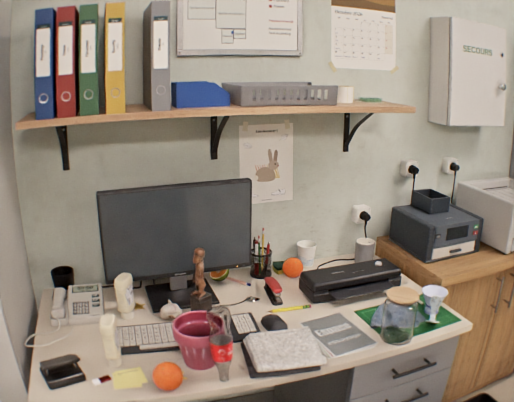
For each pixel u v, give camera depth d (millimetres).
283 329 1388
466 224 1752
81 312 1417
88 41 1205
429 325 1406
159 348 1289
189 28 1552
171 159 1664
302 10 1656
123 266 1502
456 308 1723
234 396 2022
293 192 1847
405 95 1899
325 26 1713
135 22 1498
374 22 1769
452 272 1651
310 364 1200
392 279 1657
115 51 1237
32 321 1486
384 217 2018
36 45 1157
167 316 1447
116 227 1458
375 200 1980
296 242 1909
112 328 1156
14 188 1452
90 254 1654
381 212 2006
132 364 1221
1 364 1115
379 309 1483
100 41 1478
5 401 1143
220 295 1641
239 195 1579
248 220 1617
